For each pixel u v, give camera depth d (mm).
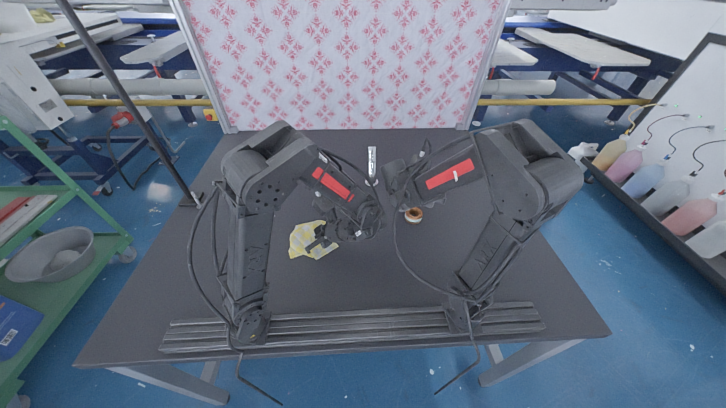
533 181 272
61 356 1145
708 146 1385
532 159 331
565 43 1973
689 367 1151
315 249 706
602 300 1371
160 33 2439
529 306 581
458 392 1072
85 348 531
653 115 1635
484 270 402
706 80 1389
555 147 307
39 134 2509
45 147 1683
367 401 1046
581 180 296
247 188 293
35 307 1133
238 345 506
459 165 377
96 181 1802
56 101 1523
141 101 1621
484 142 304
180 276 651
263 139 337
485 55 1002
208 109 1634
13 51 1333
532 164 300
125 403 1029
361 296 620
